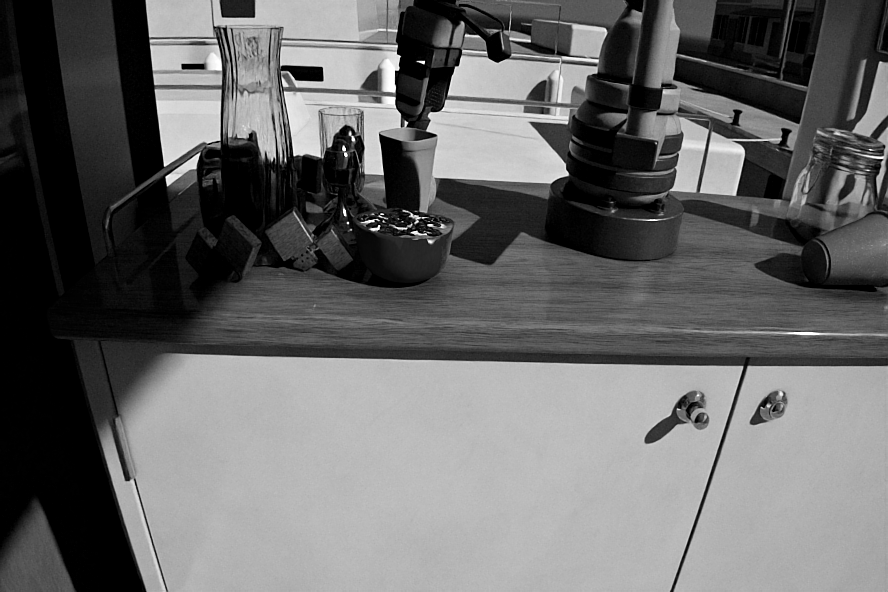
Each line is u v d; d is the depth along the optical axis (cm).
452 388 52.8
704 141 341.7
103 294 48.0
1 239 78.0
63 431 95.8
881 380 56.6
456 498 58.5
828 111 95.5
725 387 55.1
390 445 55.0
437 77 73.1
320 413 52.9
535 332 49.2
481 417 54.4
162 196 91.0
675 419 56.3
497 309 50.8
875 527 67.0
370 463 55.8
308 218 67.9
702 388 54.9
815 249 60.1
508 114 616.1
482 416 54.4
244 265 50.0
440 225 54.4
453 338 48.8
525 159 443.4
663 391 54.7
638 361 53.0
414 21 63.7
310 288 51.8
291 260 56.9
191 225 63.5
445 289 53.6
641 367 53.3
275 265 55.6
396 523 59.4
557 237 67.2
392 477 56.8
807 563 68.4
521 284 55.8
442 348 49.2
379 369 51.3
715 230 75.3
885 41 85.3
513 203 79.0
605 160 61.5
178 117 340.1
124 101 80.7
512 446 56.2
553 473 58.0
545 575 64.6
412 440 55.0
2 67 76.0
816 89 98.6
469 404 53.7
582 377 53.3
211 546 59.3
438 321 48.4
